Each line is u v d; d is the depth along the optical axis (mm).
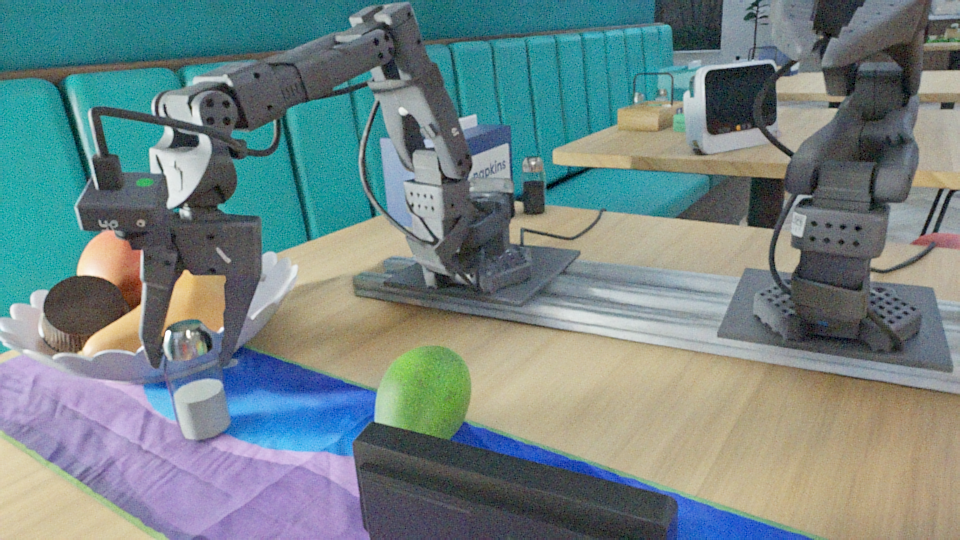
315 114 1398
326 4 1562
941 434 404
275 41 1457
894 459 385
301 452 422
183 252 399
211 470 410
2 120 934
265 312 521
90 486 402
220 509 373
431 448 320
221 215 418
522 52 2064
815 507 351
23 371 554
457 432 434
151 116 328
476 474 301
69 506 387
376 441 329
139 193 338
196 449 432
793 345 472
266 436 442
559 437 424
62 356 453
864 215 404
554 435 426
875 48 285
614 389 476
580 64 2394
